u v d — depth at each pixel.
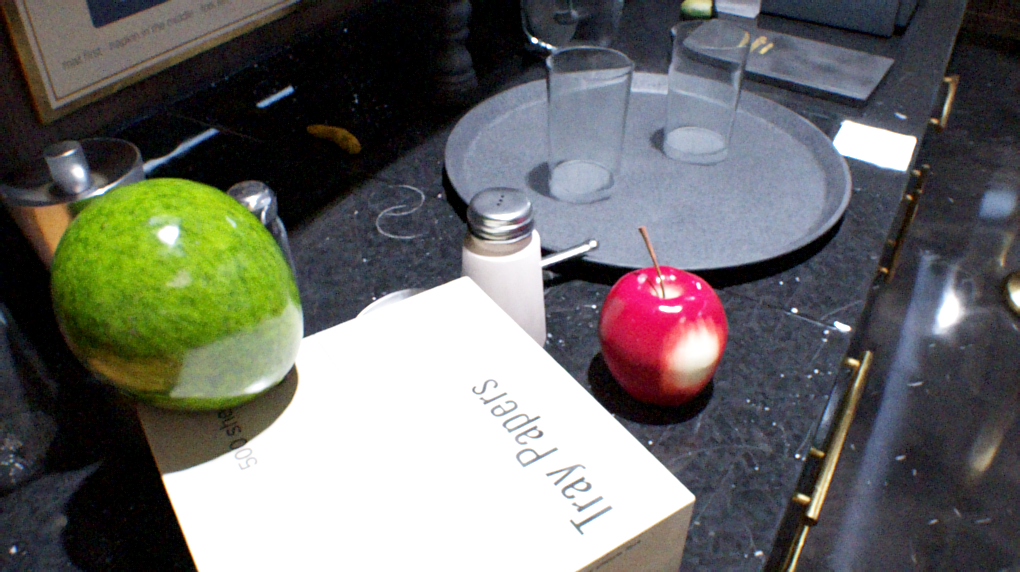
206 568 0.312
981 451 1.599
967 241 2.198
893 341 1.870
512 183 0.684
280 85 0.747
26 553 0.402
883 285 2.041
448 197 0.675
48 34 0.537
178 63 0.642
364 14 0.817
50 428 0.465
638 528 0.326
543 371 0.400
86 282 0.309
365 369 0.403
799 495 0.547
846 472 1.565
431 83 0.803
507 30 0.985
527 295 0.482
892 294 2.011
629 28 0.990
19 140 0.554
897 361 1.816
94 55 0.574
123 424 0.443
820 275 0.586
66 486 0.437
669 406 0.484
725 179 0.688
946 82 1.113
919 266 2.105
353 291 0.575
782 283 0.579
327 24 0.782
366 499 0.339
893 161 0.722
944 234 2.225
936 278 2.063
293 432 0.369
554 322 0.547
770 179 0.688
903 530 1.454
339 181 0.698
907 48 0.945
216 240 0.326
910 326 1.912
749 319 0.547
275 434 0.369
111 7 0.573
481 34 0.975
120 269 0.307
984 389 1.739
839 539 1.443
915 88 0.852
